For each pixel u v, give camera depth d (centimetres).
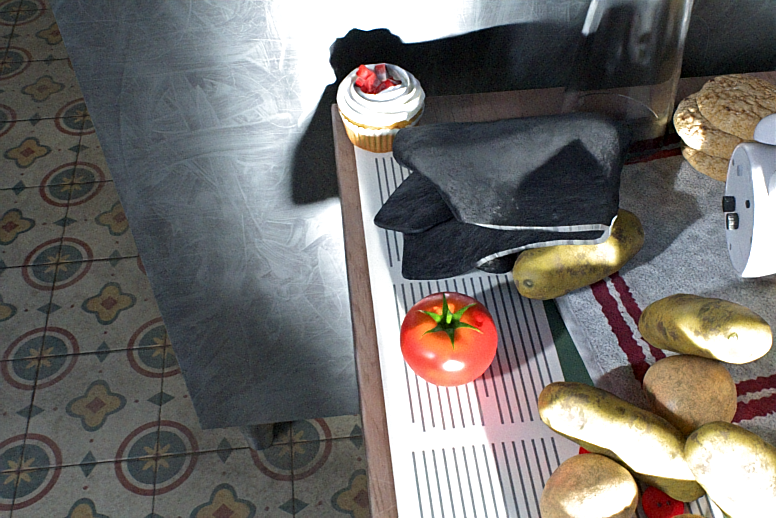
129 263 151.3
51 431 130.0
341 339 100.9
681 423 47.4
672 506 46.9
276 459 126.9
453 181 58.2
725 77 62.6
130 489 123.9
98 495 123.3
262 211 82.9
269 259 88.5
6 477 125.2
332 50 69.6
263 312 95.2
